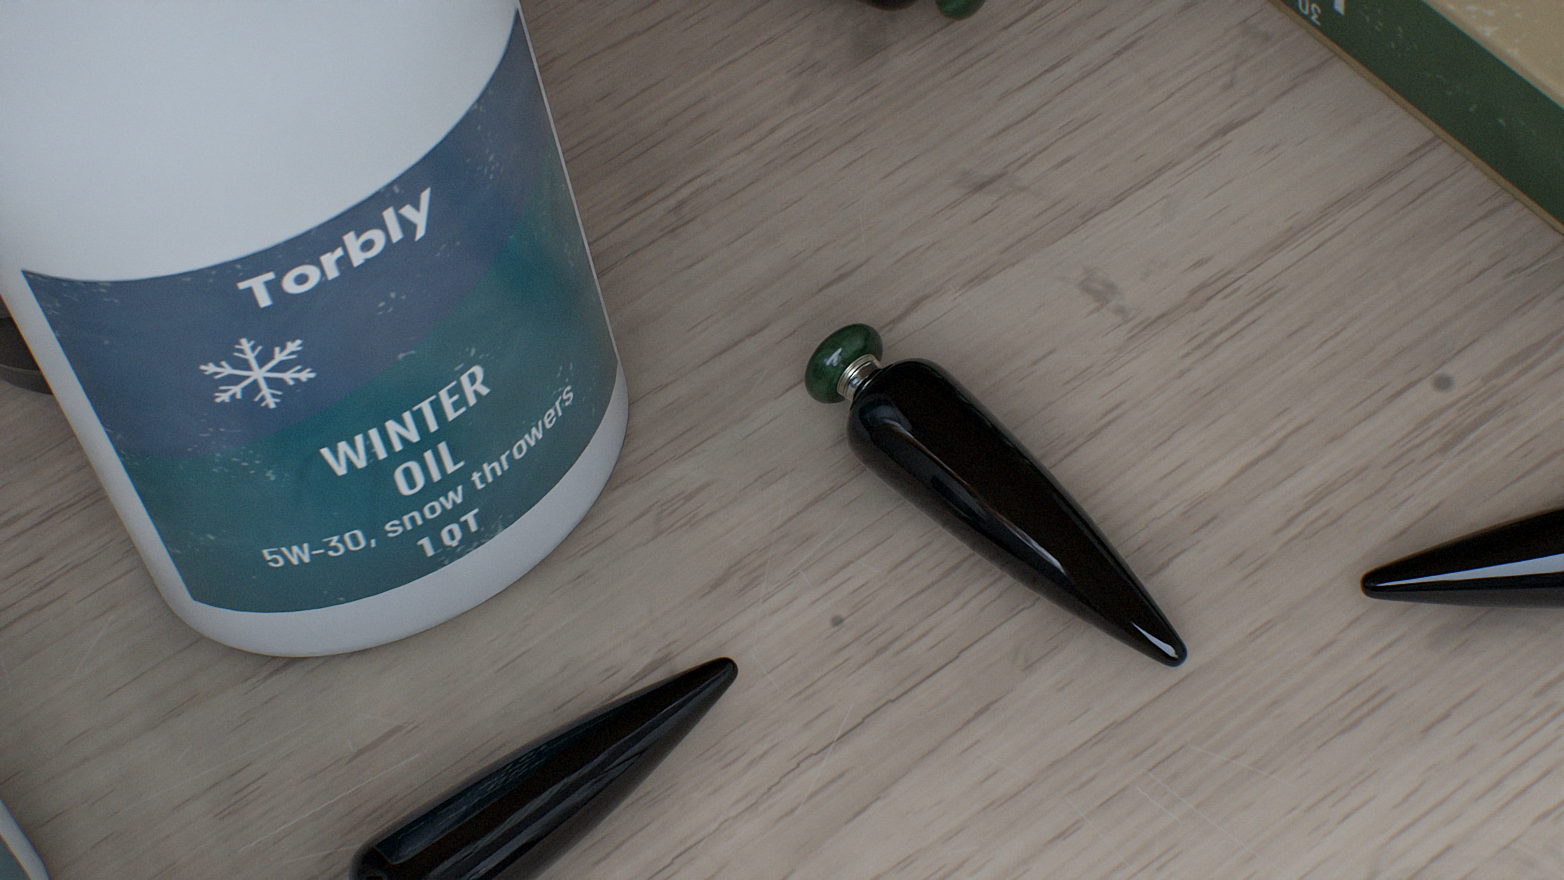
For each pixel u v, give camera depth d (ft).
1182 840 1.882
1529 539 1.898
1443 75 2.086
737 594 2.009
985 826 1.901
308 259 1.702
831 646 1.980
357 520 1.889
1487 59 2.030
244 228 1.667
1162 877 1.870
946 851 1.895
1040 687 1.948
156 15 1.580
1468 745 1.894
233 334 1.728
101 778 1.989
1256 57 2.196
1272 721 1.917
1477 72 2.049
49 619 2.058
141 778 1.985
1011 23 2.238
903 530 2.021
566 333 1.916
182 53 1.593
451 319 1.805
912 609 1.988
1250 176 2.141
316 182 1.665
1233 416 2.039
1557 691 1.907
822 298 2.127
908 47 2.237
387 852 1.851
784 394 2.088
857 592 2.000
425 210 1.732
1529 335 2.047
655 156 2.209
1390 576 1.920
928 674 1.962
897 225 2.153
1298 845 1.871
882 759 1.933
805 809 1.921
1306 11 2.183
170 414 1.783
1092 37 2.223
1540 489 1.984
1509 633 1.931
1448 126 2.119
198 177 1.631
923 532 2.018
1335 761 1.898
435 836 1.854
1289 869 1.864
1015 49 2.225
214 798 1.972
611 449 2.036
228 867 1.944
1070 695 1.943
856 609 1.993
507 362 1.869
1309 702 1.921
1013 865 1.885
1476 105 2.074
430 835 1.855
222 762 1.985
